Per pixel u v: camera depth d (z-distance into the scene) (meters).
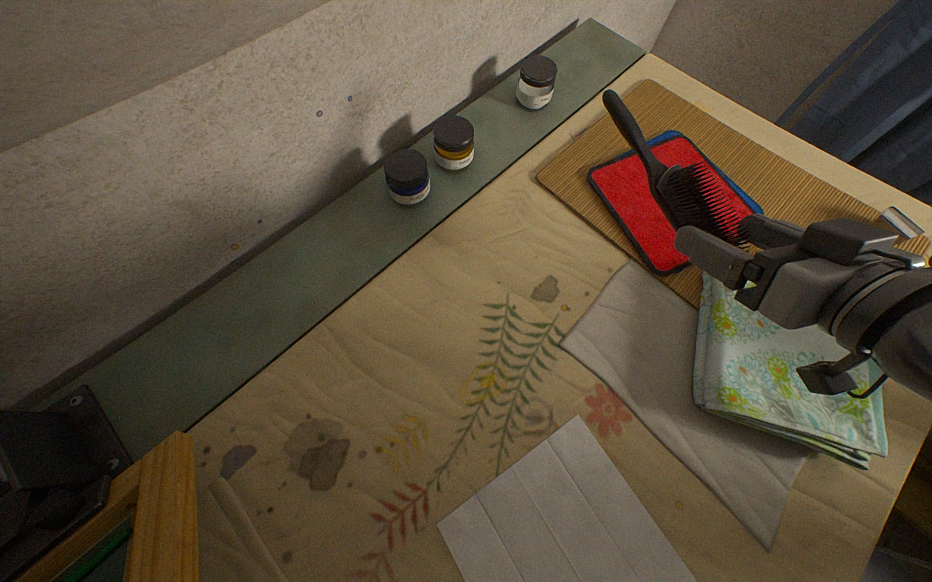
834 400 0.416
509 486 0.407
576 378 0.456
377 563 0.377
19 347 0.402
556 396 0.447
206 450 0.415
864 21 0.880
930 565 0.689
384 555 0.380
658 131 0.616
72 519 0.322
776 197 0.567
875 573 0.903
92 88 0.286
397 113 0.561
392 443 0.421
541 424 0.434
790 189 0.573
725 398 0.409
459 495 0.403
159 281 0.460
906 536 1.174
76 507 0.324
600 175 0.568
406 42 0.486
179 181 0.395
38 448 0.372
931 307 0.233
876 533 0.403
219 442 0.418
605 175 0.568
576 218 0.549
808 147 0.613
